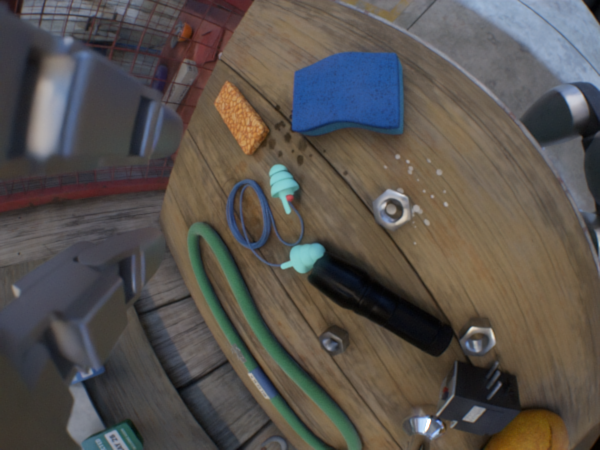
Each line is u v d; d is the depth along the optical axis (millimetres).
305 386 256
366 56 133
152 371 315
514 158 101
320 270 187
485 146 114
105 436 154
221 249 323
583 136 115
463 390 113
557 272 84
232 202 305
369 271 197
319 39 177
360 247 199
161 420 263
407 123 150
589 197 328
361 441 231
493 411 86
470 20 483
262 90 238
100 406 212
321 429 283
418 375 173
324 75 159
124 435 173
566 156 387
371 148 175
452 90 119
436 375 160
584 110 89
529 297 102
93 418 184
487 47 491
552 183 82
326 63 155
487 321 124
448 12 532
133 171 606
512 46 405
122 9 855
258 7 213
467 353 128
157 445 225
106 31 649
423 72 129
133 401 257
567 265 77
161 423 259
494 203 118
